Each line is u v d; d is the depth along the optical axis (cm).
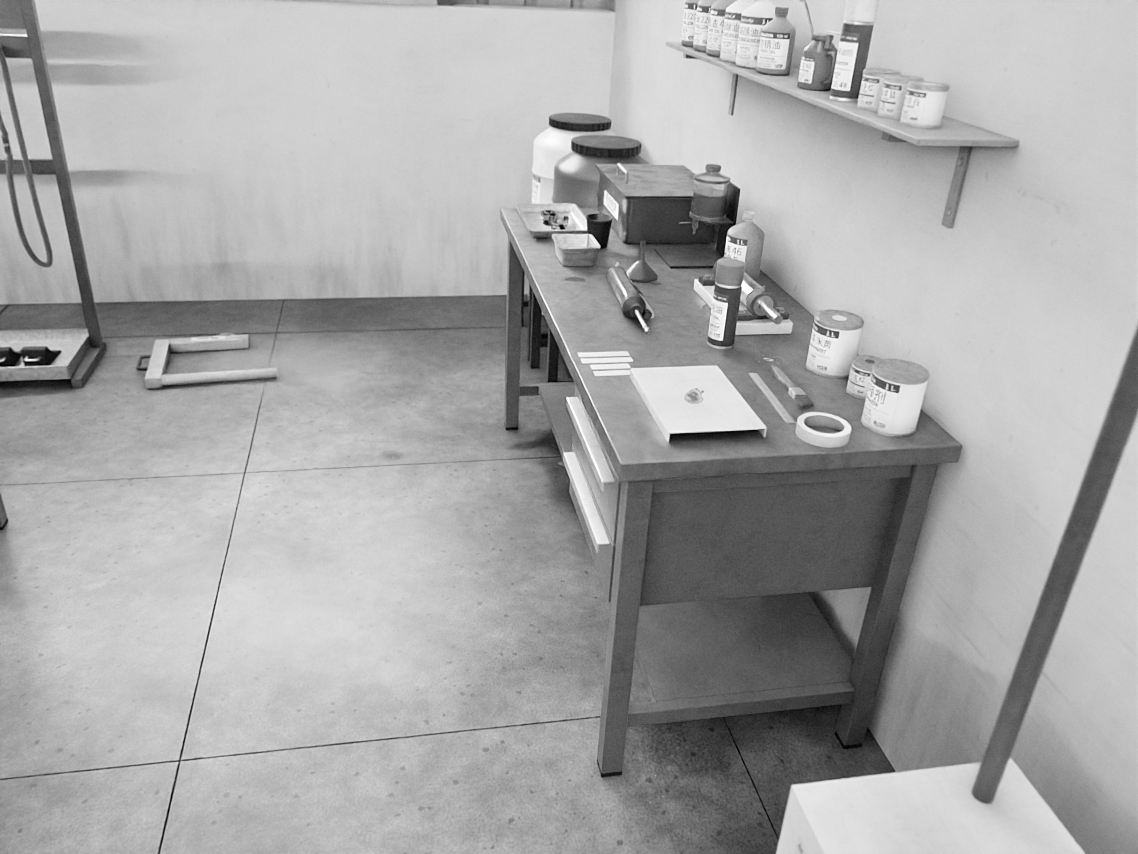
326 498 311.7
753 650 227.4
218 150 436.9
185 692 230.6
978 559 184.2
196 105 426.2
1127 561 146.6
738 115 296.2
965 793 143.7
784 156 264.0
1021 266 168.0
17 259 443.0
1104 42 146.6
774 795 211.0
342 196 457.1
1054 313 160.2
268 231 458.4
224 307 461.1
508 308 337.4
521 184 470.5
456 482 324.7
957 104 184.4
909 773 146.7
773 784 213.8
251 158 441.2
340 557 282.9
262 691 232.1
